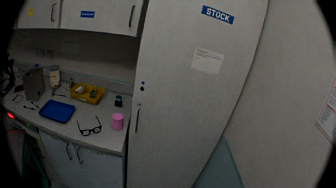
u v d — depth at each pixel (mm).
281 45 511
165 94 784
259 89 651
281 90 498
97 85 1214
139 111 824
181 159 1010
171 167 1048
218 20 627
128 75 1218
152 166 1037
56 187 1051
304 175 288
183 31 650
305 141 330
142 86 759
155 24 632
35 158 832
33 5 634
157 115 838
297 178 313
